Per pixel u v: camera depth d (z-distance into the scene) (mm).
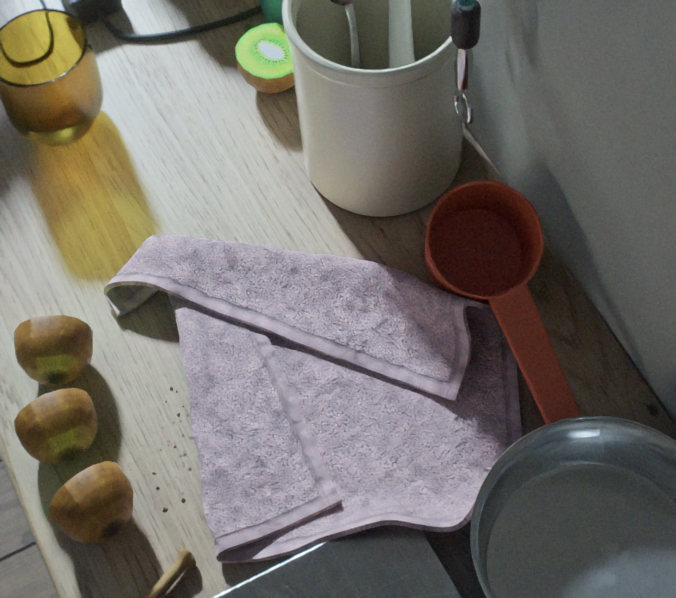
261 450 910
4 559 1796
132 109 1074
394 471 900
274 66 1043
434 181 990
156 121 1067
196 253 977
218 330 956
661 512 873
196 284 968
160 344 964
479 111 1013
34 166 1052
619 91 785
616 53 768
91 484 853
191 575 876
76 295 989
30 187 1041
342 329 953
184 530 892
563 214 946
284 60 1046
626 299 905
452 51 884
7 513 1830
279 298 967
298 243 1001
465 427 914
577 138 869
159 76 1090
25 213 1029
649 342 898
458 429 913
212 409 922
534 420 918
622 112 793
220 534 875
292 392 931
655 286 853
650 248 836
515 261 971
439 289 925
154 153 1051
